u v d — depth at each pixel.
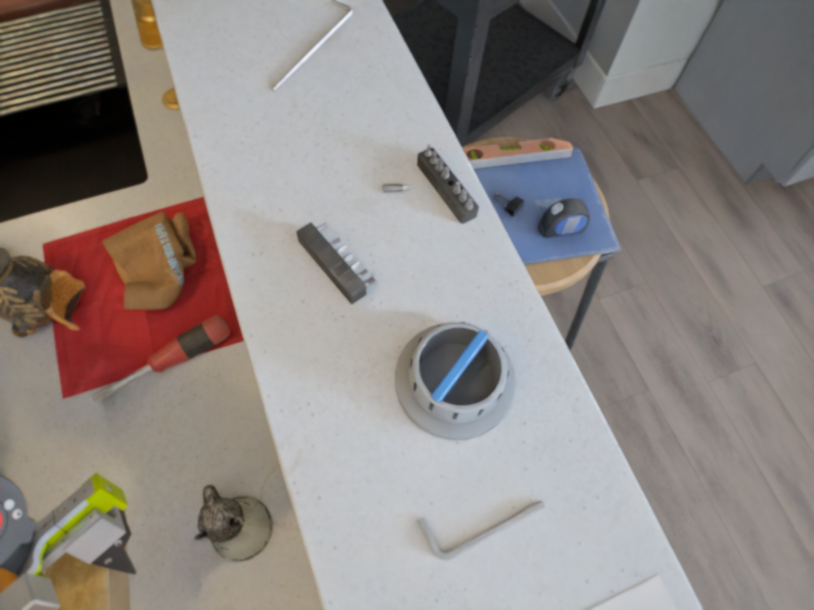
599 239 1.025
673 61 2.103
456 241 0.510
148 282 0.723
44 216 0.802
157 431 0.681
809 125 1.741
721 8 1.907
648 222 1.956
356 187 0.530
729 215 1.984
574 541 0.407
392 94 0.582
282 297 0.479
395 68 0.598
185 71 0.585
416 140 0.557
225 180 0.528
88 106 1.252
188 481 0.658
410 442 0.432
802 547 1.520
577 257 1.014
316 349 0.461
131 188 0.828
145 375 0.710
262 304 0.476
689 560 1.498
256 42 0.607
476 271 0.497
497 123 1.910
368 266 0.495
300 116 0.564
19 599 0.371
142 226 0.750
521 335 0.473
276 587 0.615
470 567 0.397
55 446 0.668
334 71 0.592
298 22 0.622
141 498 0.648
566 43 2.038
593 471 0.428
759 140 1.934
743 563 1.498
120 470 0.660
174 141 0.868
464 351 0.423
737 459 1.618
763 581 1.480
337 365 0.456
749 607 1.452
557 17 2.197
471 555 0.400
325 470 0.421
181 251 0.730
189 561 0.622
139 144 1.182
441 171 0.522
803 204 2.021
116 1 0.998
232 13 0.625
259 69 0.590
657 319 1.799
